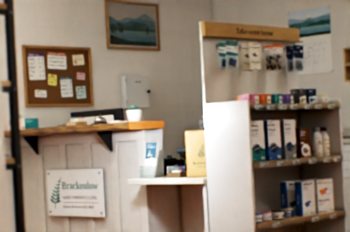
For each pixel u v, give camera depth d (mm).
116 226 5847
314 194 5320
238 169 4944
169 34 7745
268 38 5446
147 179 5427
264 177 5419
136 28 7480
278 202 5501
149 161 5532
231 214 4990
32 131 6191
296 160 5139
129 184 5765
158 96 7632
